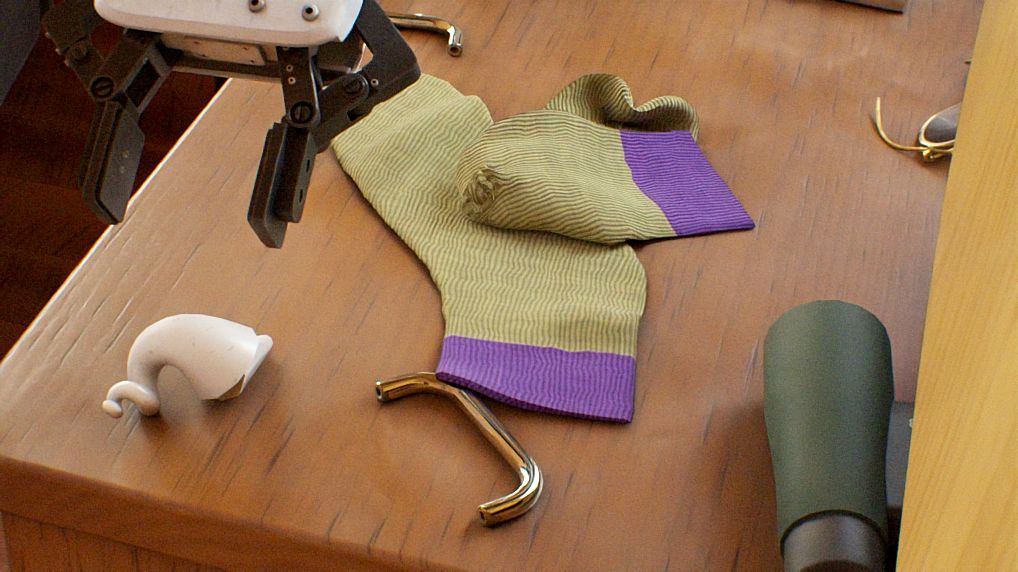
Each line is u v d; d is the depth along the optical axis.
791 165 0.836
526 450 0.653
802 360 0.640
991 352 0.349
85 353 0.678
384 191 0.778
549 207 0.756
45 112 2.591
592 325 0.706
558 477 0.642
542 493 0.634
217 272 0.728
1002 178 0.400
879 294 0.754
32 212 2.373
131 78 0.672
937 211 0.813
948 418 0.387
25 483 0.626
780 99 0.888
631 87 0.886
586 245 0.761
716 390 0.691
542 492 0.635
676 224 0.779
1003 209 0.385
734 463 0.656
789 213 0.801
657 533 0.622
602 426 0.668
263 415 0.657
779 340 0.659
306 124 0.656
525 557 0.607
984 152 0.448
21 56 2.533
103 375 0.668
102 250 0.735
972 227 0.433
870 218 0.803
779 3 0.980
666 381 0.693
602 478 0.643
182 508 0.614
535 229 0.761
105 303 0.705
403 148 0.799
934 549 0.354
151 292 0.713
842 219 0.801
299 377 0.677
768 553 0.617
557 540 0.615
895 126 0.876
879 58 0.936
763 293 0.748
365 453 0.644
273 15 0.655
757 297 0.745
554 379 0.683
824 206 0.808
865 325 0.656
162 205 0.766
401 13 0.915
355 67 0.692
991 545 0.291
